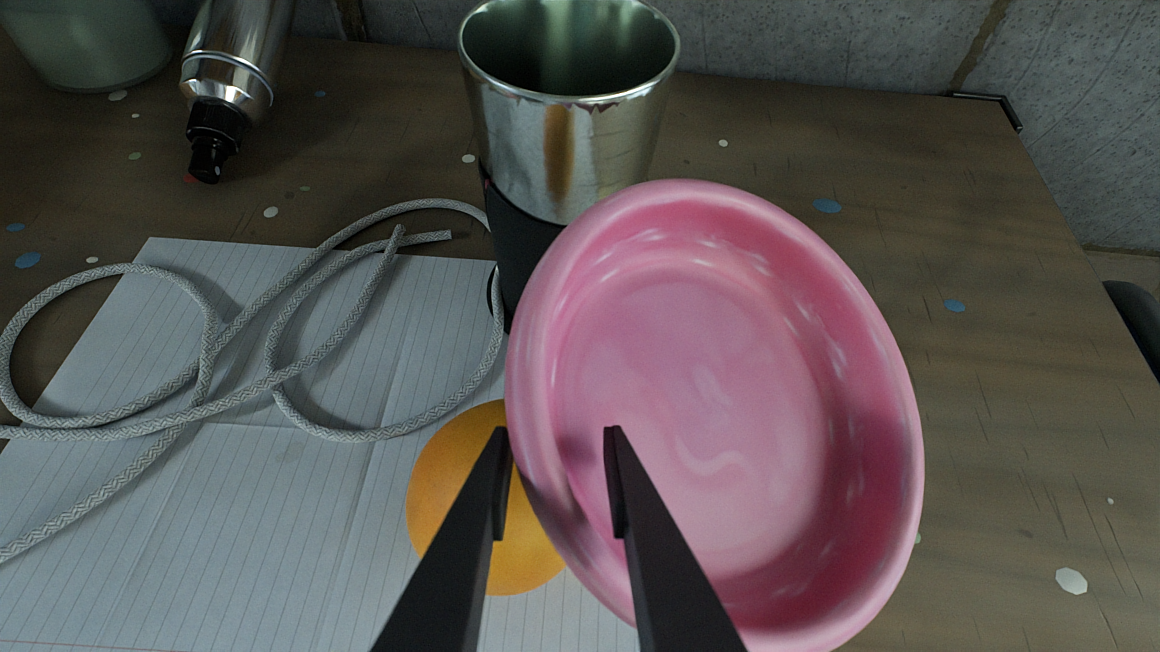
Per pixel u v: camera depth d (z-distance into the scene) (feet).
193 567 0.739
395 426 0.846
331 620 0.711
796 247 0.603
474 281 1.035
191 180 1.155
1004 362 0.989
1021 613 0.755
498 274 1.016
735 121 1.359
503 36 0.757
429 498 0.618
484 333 0.971
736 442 0.567
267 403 0.877
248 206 1.122
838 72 1.475
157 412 0.860
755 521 0.547
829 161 1.288
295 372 0.886
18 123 1.234
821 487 0.588
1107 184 1.657
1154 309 1.478
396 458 0.836
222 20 1.151
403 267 1.047
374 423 0.866
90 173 1.155
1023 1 1.313
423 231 1.105
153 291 0.990
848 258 1.116
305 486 0.806
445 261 1.060
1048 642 0.737
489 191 0.768
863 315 0.603
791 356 0.632
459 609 0.291
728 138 1.320
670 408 0.550
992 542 0.808
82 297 0.979
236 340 0.940
